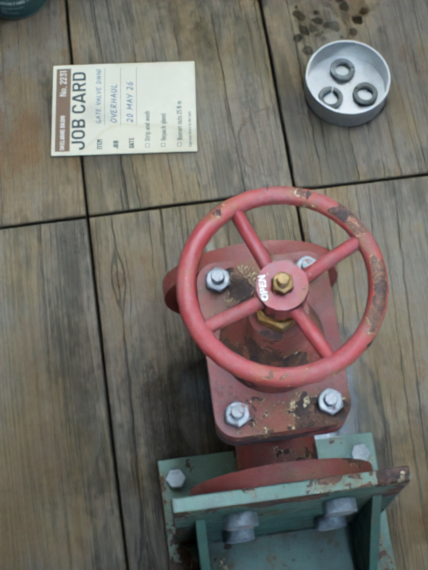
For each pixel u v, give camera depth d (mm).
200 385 1118
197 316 748
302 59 1238
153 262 1161
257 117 1214
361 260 1160
